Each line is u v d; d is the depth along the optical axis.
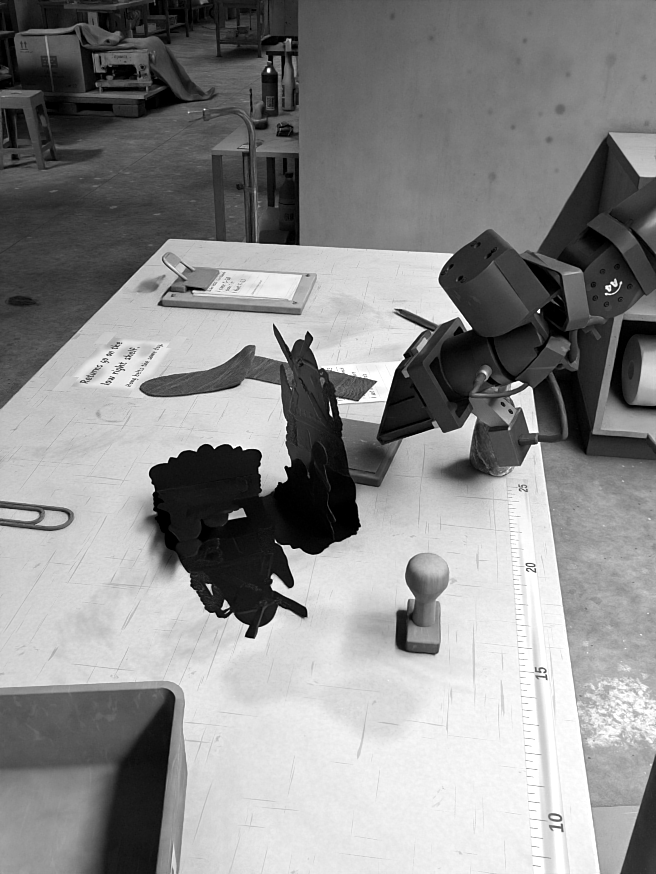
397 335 1.193
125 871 0.504
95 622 0.692
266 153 2.934
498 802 0.551
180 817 0.516
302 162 2.852
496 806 0.548
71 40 7.274
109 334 1.187
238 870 0.510
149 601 0.714
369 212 2.903
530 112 2.675
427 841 0.527
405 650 0.668
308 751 0.584
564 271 0.702
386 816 0.542
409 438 0.949
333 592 0.726
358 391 1.037
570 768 0.574
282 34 2.935
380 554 0.771
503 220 2.851
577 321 0.706
